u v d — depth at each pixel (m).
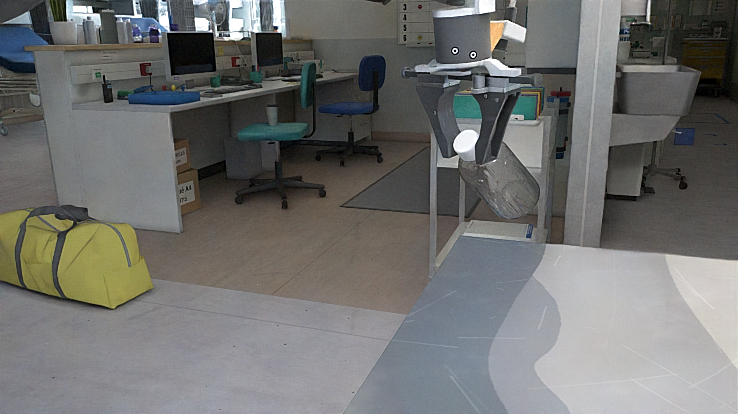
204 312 2.507
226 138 5.121
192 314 2.491
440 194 4.284
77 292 2.554
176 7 7.136
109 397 1.922
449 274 0.875
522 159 2.269
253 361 2.122
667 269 0.881
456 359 0.646
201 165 4.815
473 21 0.574
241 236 3.459
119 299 2.565
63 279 2.542
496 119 0.591
